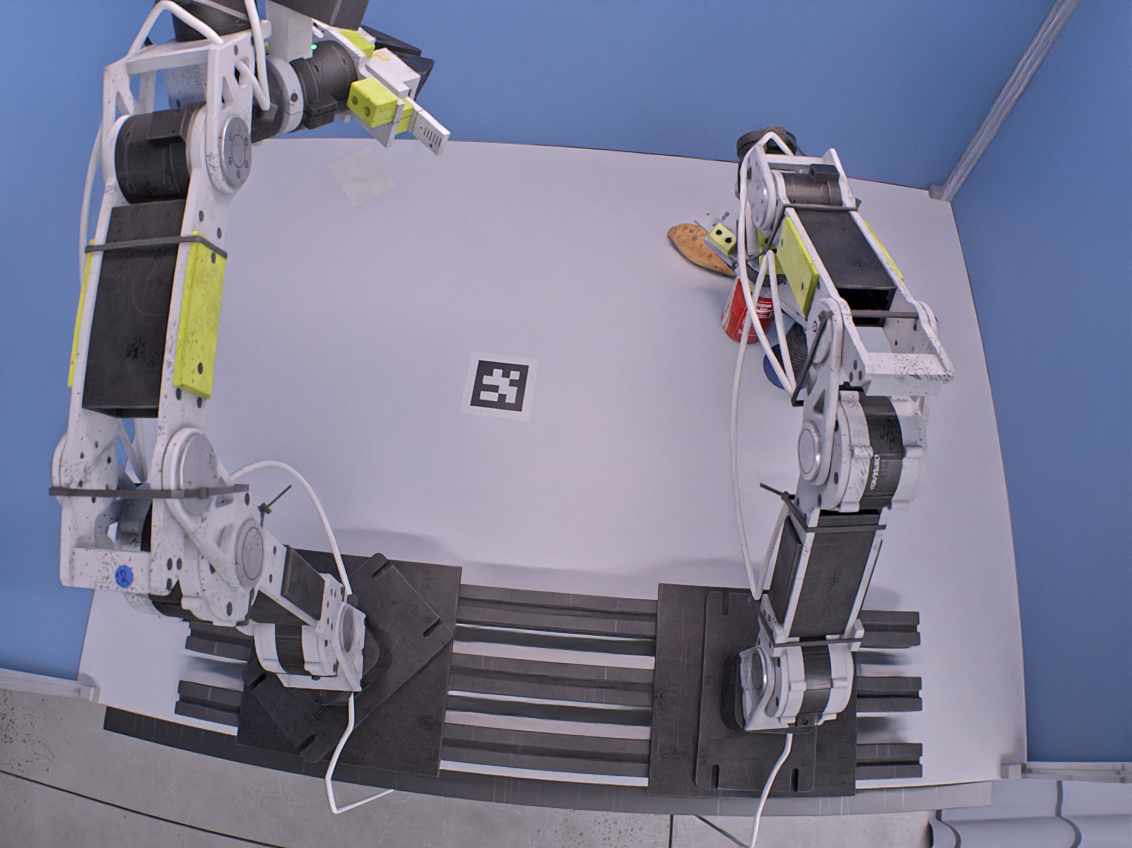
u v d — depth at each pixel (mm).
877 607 819
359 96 464
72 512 320
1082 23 696
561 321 964
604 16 860
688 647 754
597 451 891
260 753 737
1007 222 905
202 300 352
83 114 683
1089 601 680
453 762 742
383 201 1041
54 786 1398
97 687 745
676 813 727
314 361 932
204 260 352
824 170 576
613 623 769
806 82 924
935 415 923
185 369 336
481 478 873
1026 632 793
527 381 927
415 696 726
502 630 802
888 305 496
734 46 884
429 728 713
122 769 1426
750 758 699
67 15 614
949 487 882
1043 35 755
